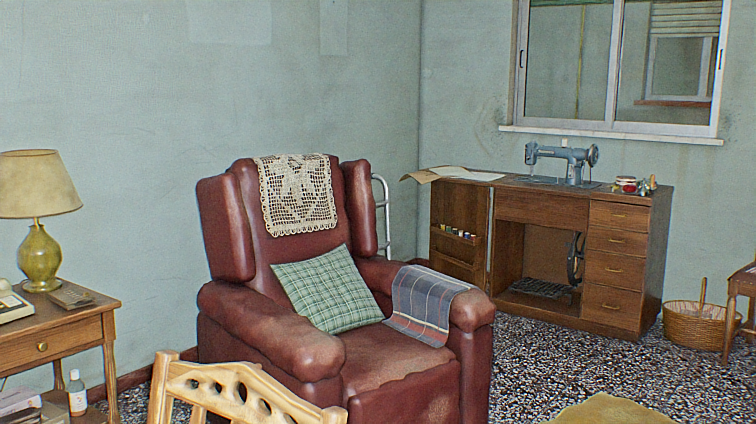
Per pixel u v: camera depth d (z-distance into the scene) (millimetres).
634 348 3463
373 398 2114
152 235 2997
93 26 2648
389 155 4389
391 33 4232
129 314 2955
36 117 2515
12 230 2499
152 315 3054
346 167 2824
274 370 2098
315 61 3703
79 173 2681
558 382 3084
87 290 2395
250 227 2463
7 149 2446
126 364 2977
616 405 2141
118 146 2804
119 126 2796
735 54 3437
